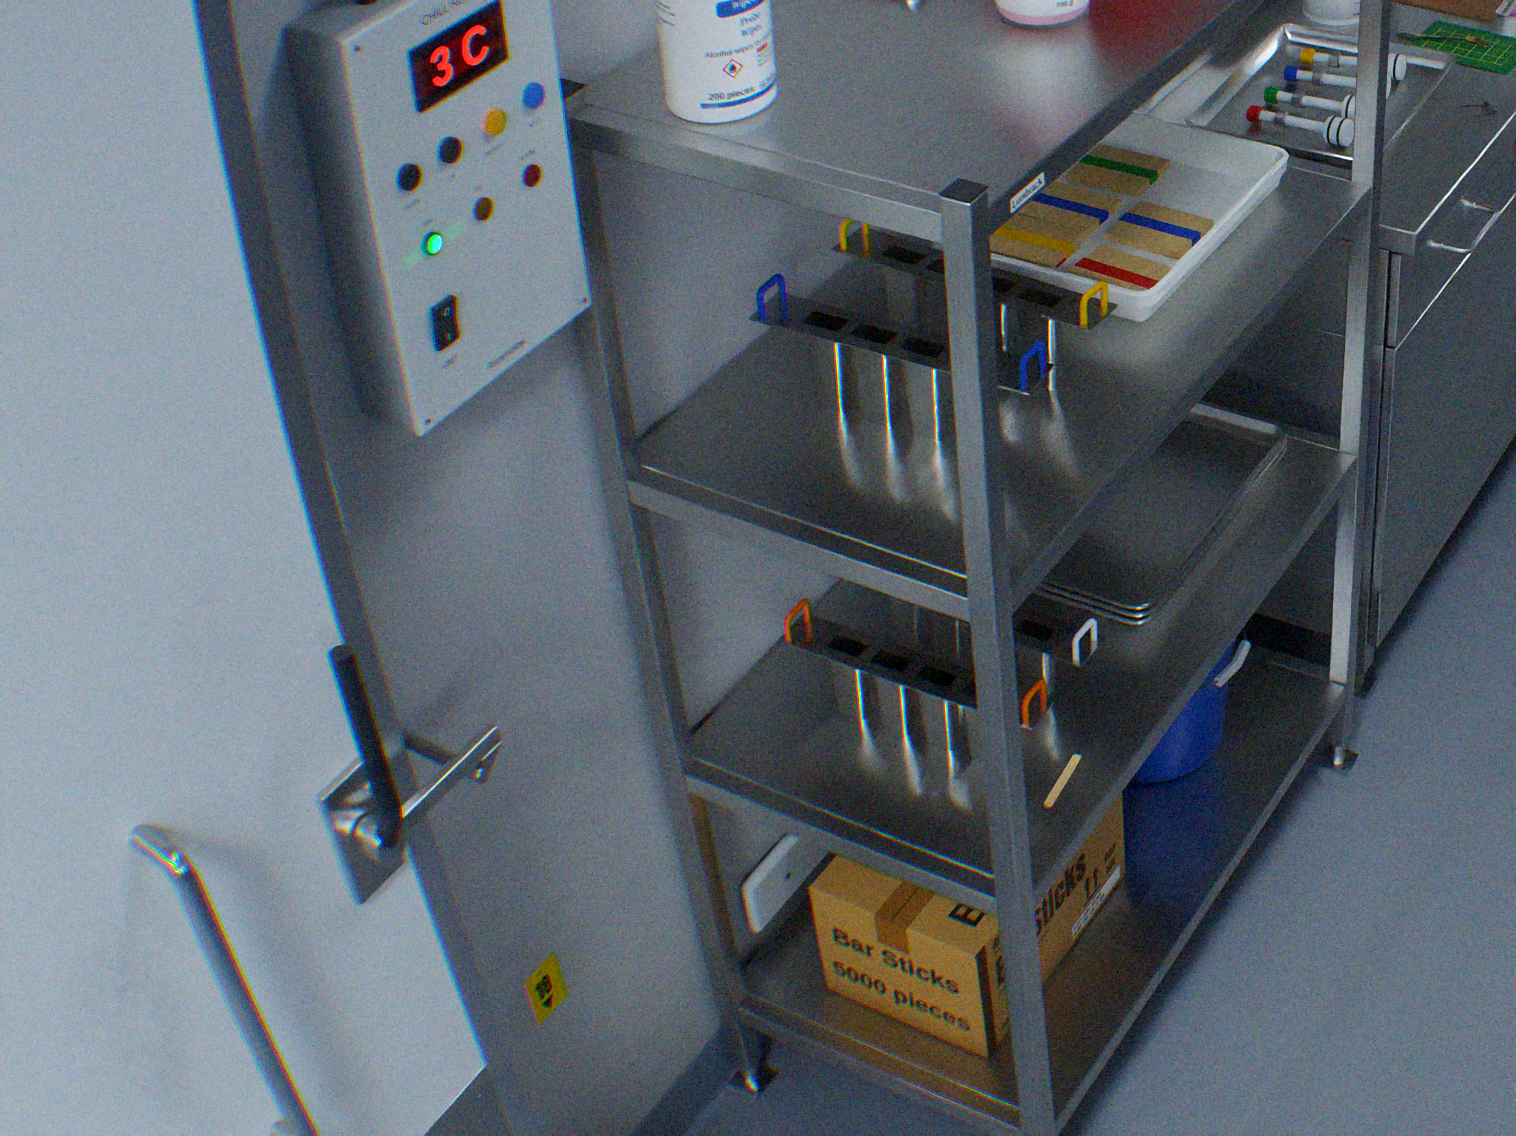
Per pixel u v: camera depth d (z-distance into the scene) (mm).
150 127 1437
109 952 1515
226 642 1623
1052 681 2640
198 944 1628
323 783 1772
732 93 2029
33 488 1383
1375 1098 2892
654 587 2362
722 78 2017
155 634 1538
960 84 2134
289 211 1759
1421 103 3397
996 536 2095
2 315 1325
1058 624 2621
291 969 1756
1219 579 2877
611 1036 2524
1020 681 2682
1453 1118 2868
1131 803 3111
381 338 1837
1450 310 3436
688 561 2499
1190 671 2719
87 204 1390
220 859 1647
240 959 1685
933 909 2647
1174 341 2561
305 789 1748
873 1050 2683
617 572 2366
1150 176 2867
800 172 1968
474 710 2159
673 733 2458
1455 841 3329
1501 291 3701
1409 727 3547
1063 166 2051
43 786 1426
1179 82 3456
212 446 1571
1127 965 2846
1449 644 3730
